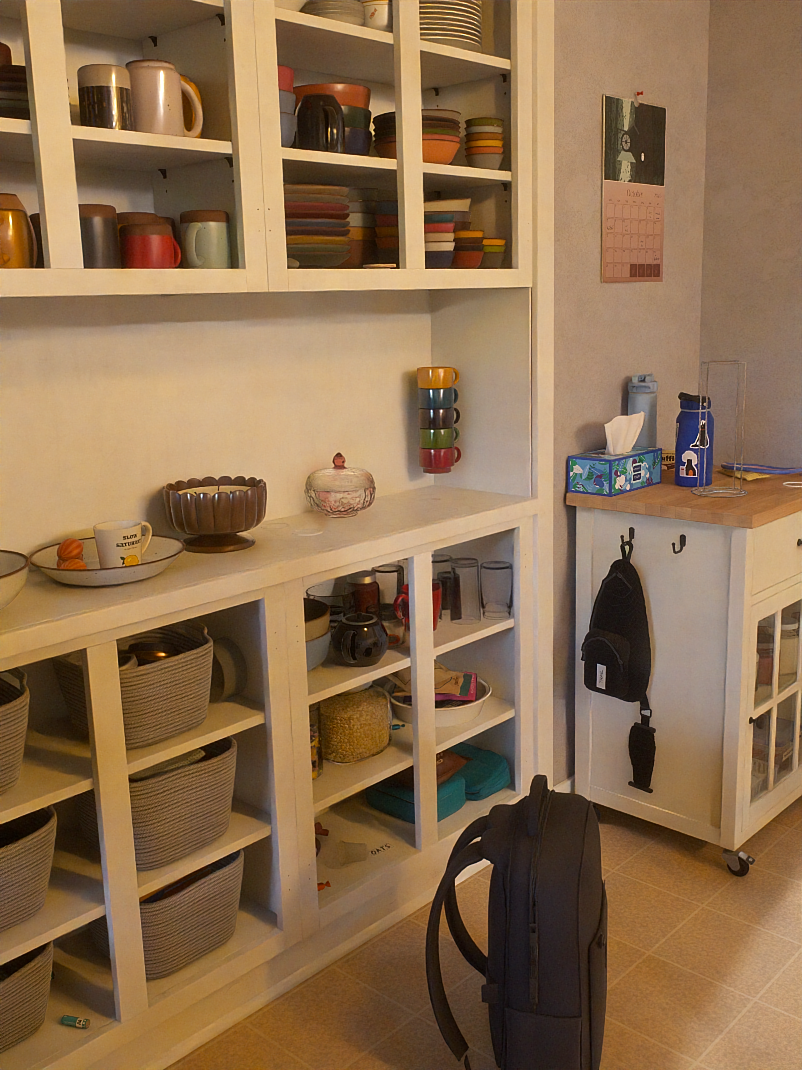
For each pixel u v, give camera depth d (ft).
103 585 5.950
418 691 7.490
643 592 8.232
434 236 7.188
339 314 7.849
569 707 8.971
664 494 8.280
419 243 6.940
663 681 8.246
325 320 7.756
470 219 8.088
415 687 7.490
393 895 7.648
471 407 8.439
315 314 7.679
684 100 9.113
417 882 7.831
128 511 6.746
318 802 6.997
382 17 6.641
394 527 7.248
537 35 7.485
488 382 8.280
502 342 8.122
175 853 6.250
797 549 8.209
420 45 6.822
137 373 6.670
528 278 7.822
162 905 6.166
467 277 7.326
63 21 5.906
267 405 7.460
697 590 7.909
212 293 6.355
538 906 5.537
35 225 5.824
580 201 8.197
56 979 6.381
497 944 5.730
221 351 7.117
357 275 6.575
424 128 7.056
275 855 6.726
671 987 6.847
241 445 7.337
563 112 7.904
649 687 8.343
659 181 8.939
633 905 7.777
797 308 9.152
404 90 6.672
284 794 6.666
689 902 7.794
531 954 5.574
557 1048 5.648
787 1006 6.634
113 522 6.170
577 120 8.042
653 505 7.943
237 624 6.752
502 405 8.225
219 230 5.961
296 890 6.849
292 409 7.632
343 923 7.295
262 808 6.911
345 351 7.938
